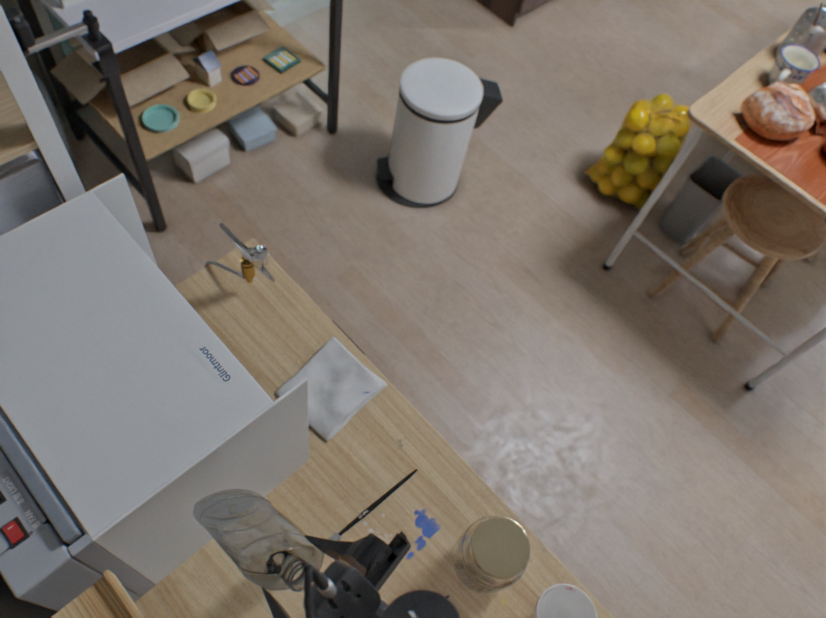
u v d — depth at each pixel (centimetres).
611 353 213.6
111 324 83.0
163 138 199.1
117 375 79.7
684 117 216.0
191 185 228.9
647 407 205.3
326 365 118.9
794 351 190.8
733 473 197.4
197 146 222.4
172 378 80.3
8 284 84.2
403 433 114.7
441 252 226.3
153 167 231.1
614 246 236.0
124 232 90.0
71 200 91.7
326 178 237.1
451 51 279.2
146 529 79.1
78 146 232.1
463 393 200.8
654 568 180.9
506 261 227.4
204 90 208.2
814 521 192.7
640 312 222.9
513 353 209.7
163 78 201.6
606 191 240.8
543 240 233.8
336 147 245.1
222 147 226.3
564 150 257.2
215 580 99.8
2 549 68.9
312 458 110.7
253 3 220.7
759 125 162.1
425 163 217.1
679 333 220.4
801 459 202.2
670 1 314.6
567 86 276.1
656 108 217.2
